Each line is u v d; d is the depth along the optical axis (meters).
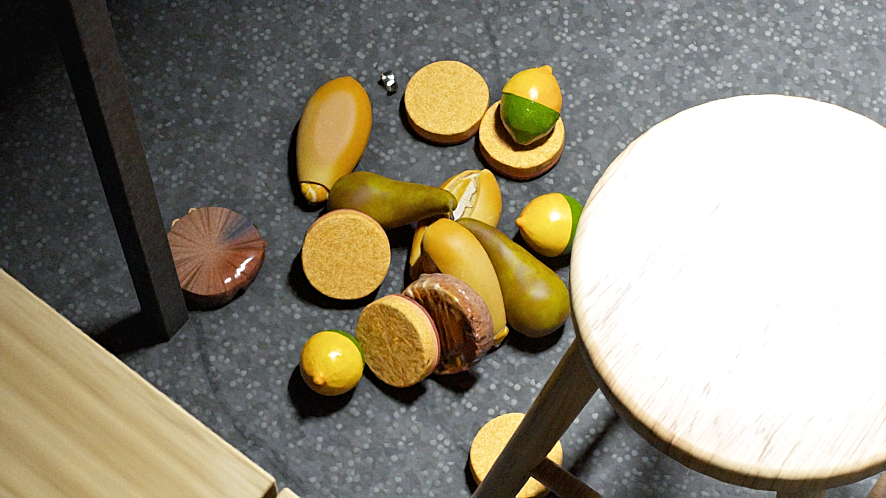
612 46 1.969
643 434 1.319
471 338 1.752
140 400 0.955
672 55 1.964
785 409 1.310
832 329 1.338
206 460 0.941
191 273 1.827
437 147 1.917
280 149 1.917
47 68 1.960
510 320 1.800
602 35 1.975
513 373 1.811
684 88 1.947
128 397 0.956
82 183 1.901
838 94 1.944
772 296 1.350
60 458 0.941
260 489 0.934
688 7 1.990
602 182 1.387
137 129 1.534
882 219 1.375
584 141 1.920
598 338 1.332
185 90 1.947
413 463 1.772
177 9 1.991
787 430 1.303
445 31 1.977
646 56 1.964
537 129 1.858
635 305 1.345
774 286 1.353
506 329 1.809
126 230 1.651
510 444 1.561
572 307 1.350
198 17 1.986
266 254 1.866
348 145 1.870
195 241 1.843
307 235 1.808
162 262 1.714
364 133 1.881
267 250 1.868
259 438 1.783
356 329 1.793
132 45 1.972
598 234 1.368
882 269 1.358
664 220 1.374
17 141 1.922
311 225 1.824
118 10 1.991
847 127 1.406
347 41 1.972
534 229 1.819
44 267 1.860
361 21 1.983
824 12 1.988
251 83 1.951
